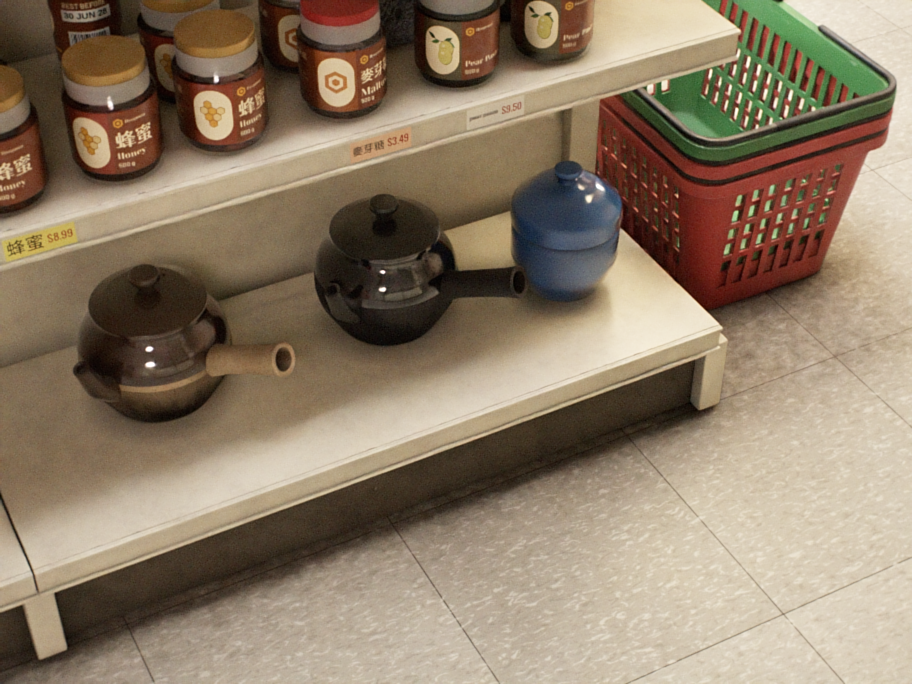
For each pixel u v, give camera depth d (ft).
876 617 5.442
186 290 5.372
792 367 6.438
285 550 5.599
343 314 5.544
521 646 5.345
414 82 4.977
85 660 5.299
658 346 5.832
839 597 5.510
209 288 6.060
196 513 5.187
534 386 5.659
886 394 6.313
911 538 5.722
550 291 5.947
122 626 5.410
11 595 5.004
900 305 6.744
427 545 5.694
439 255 5.687
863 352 6.510
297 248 6.151
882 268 6.941
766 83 7.031
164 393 5.318
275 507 5.339
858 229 7.162
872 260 6.985
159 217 4.580
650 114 6.209
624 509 5.831
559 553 5.665
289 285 6.103
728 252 6.528
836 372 6.414
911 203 7.317
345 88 4.703
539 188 5.819
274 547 5.562
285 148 4.690
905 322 6.658
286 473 5.324
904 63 8.282
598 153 6.870
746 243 6.538
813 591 5.531
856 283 6.860
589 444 6.094
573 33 4.983
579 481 5.941
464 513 5.815
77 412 5.553
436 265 5.661
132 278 5.286
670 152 6.159
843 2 8.787
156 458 5.378
